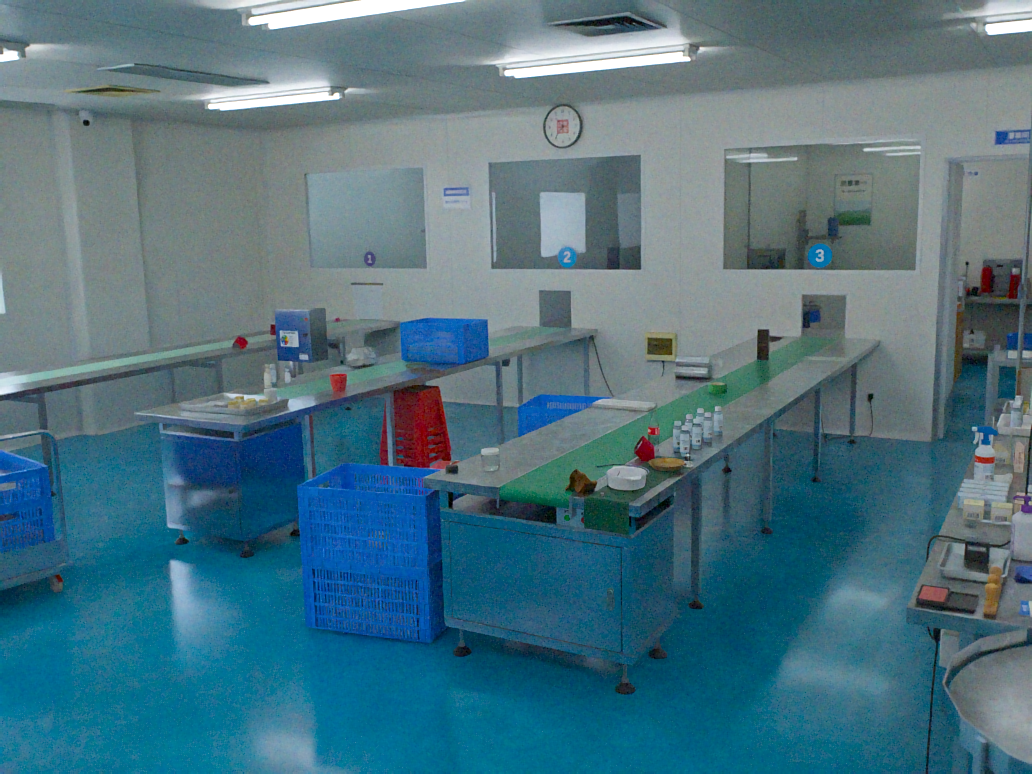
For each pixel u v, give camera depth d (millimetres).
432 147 9502
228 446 5360
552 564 3862
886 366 7793
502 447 4533
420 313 9873
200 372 9959
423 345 7164
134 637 4448
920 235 7517
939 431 7740
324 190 11413
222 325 10177
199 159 9781
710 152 8204
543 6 4583
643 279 8667
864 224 12016
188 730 3627
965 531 3224
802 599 4684
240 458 5337
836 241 12212
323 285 10418
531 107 8918
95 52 5518
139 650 4312
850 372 7934
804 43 5830
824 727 3535
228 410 5455
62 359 8593
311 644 4329
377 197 12275
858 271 7777
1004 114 7125
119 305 8842
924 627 4343
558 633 3899
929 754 3346
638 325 8758
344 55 5840
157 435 8614
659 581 3962
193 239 9777
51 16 4526
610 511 3650
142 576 5209
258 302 10604
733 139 8095
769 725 3558
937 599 2644
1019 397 4679
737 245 9987
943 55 6455
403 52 5786
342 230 11733
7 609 4809
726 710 3672
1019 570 2859
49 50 5416
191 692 3917
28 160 8204
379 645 4301
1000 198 11266
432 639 4308
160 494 6758
